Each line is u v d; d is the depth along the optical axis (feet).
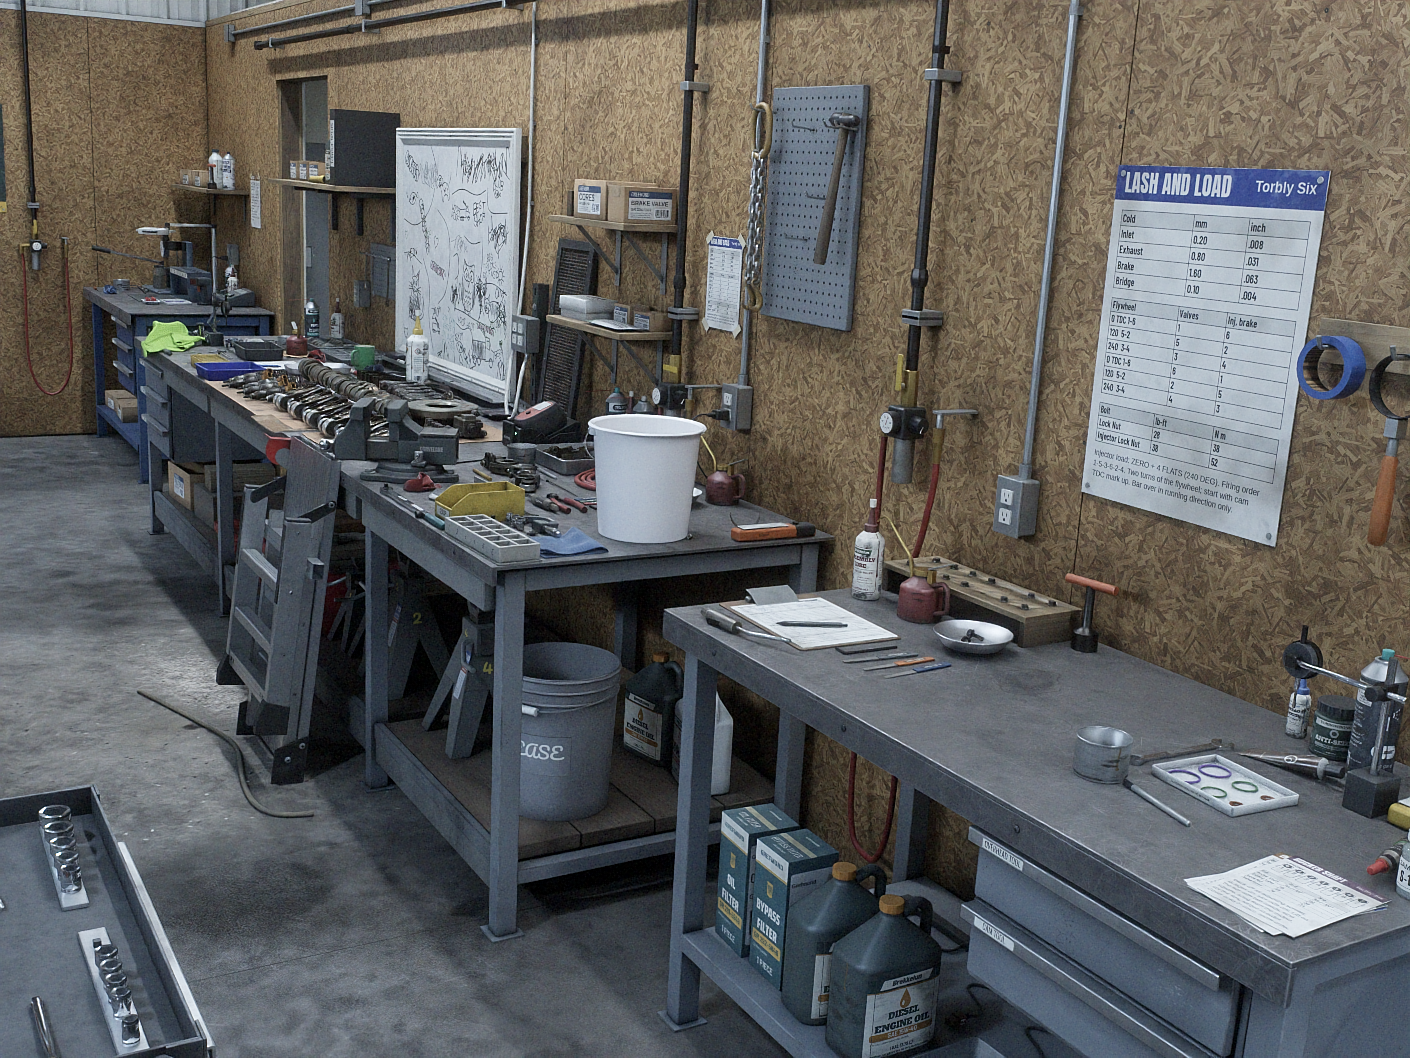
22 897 5.933
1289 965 5.584
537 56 16.090
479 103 17.570
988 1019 9.204
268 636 13.668
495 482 12.057
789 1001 9.137
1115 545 9.309
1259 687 8.435
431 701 13.580
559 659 12.431
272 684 13.378
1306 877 6.259
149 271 29.653
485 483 12.011
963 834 10.812
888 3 10.853
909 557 9.808
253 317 26.070
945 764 7.313
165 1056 4.716
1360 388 7.738
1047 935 6.871
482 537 10.717
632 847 11.720
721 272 13.118
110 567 20.538
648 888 12.181
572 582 10.895
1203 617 8.747
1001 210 9.981
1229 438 8.471
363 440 13.003
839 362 11.707
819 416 11.999
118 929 5.732
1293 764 7.445
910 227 10.824
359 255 21.892
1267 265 8.162
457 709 13.031
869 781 11.773
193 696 15.882
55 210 28.543
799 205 11.911
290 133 25.424
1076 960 6.718
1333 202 7.795
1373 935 5.823
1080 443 9.507
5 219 28.144
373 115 19.724
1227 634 8.597
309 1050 9.729
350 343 21.268
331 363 19.386
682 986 10.155
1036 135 9.645
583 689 11.553
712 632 9.222
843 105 11.311
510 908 11.250
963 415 10.471
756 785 12.733
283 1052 9.685
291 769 13.768
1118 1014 6.395
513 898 11.243
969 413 10.287
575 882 12.214
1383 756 7.278
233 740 14.639
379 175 19.946
